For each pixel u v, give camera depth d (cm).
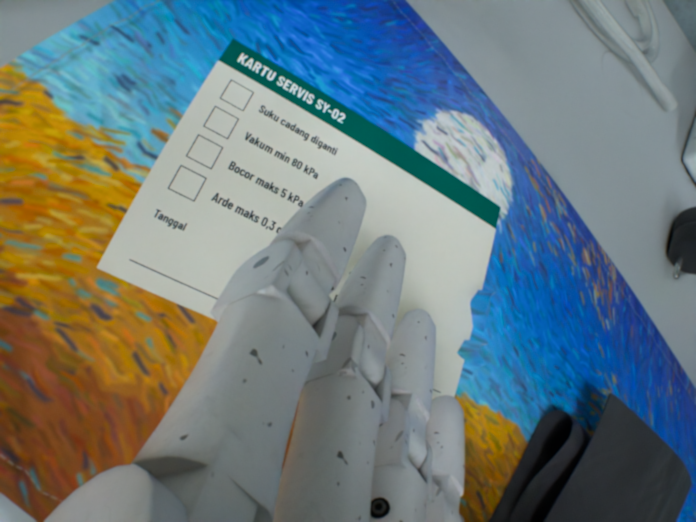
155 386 13.1
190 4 15.8
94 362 12.5
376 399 6.8
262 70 16.5
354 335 7.2
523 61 24.5
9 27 12.8
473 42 22.8
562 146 24.6
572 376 21.5
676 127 33.3
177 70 15.1
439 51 21.2
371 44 19.3
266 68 16.6
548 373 20.7
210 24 16.0
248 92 16.1
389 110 19.1
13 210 12.1
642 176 28.6
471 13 23.3
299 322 5.6
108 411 12.4
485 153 21.3
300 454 5.6
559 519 16.6
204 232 14.5
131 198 13.8
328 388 6.4
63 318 12.3
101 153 13.6
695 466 26.2
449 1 22.6
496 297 19.6
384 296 8.7
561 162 24.3
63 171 13.0
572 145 25.1
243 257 14.9
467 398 18.2
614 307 24.1
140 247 13.5
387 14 20.2
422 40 20.9
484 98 22.1
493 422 18.7
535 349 20.5
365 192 17.6
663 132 31.8
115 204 13.5
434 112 20.3
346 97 18.2
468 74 21.9
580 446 18.2
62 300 12.4
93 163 13.4
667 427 25.0
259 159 15.8
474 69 22.4
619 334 23.9
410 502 6.6
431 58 20.9
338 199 8.3
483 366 18.7
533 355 20.4
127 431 12.5
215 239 14.6
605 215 25.4
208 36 15.9
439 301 18.2
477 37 23.0
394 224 17.9
